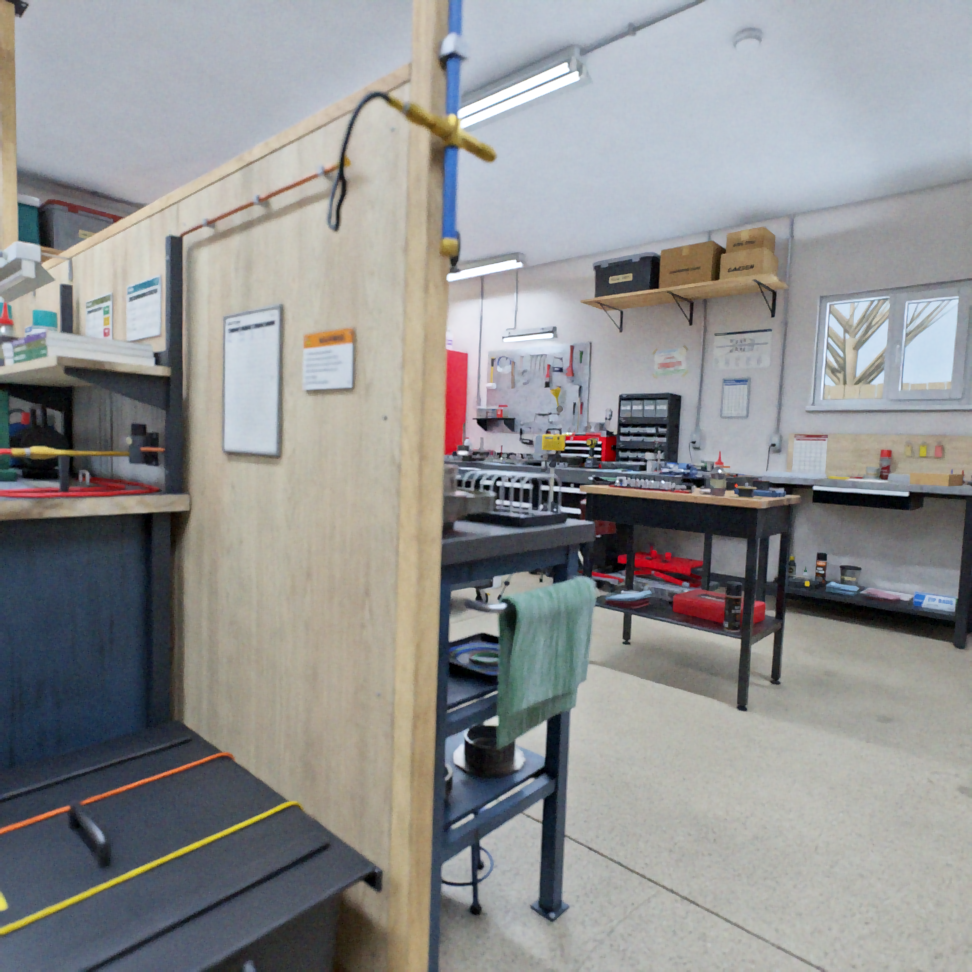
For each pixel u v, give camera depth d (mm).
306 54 2854
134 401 1670
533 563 1278
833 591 4074
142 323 1671
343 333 1093
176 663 1601
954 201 3933
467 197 4447
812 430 4503
